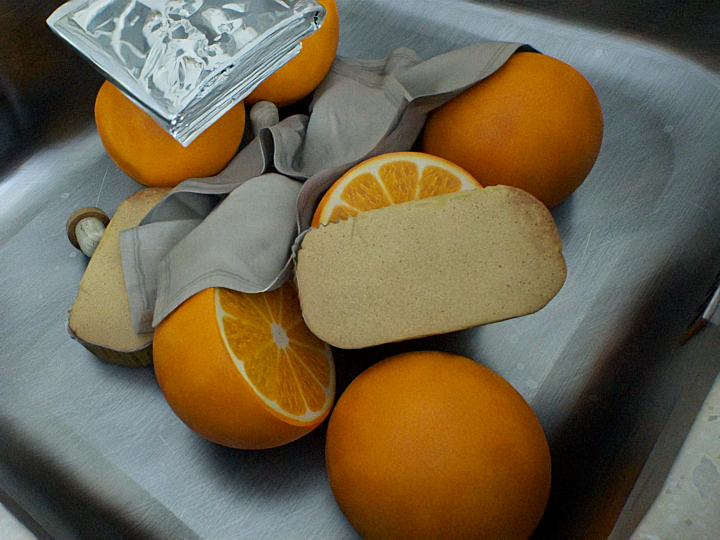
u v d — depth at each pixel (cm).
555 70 36.7
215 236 33.4
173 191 38.4
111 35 38.1
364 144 41.1
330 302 29.9
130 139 40.1
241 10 39.2
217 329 28.4
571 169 37.0
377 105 41.5
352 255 30.2
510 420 27.4
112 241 40.6
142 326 34.6
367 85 43.8
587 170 38.1
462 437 26.6
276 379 30.1
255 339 30.3
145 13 39.0
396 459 27.0
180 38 38.0
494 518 26.5
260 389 28.8
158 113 35.8
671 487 15.8
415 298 29.8
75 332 38.0
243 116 42.8
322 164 42.1
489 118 36.6
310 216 36.8
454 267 29.9
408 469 26.7
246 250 32.4
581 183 39.0
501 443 26.7
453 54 39.6
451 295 29.7
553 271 29.8
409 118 38.6
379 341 29.7
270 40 38.7
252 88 38.9
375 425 28.0
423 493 26.5
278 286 32.2
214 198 41.8
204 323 28.7
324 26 43.6
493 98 36.6
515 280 29.7
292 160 41.1
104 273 39.4
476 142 37.1
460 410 27.1
